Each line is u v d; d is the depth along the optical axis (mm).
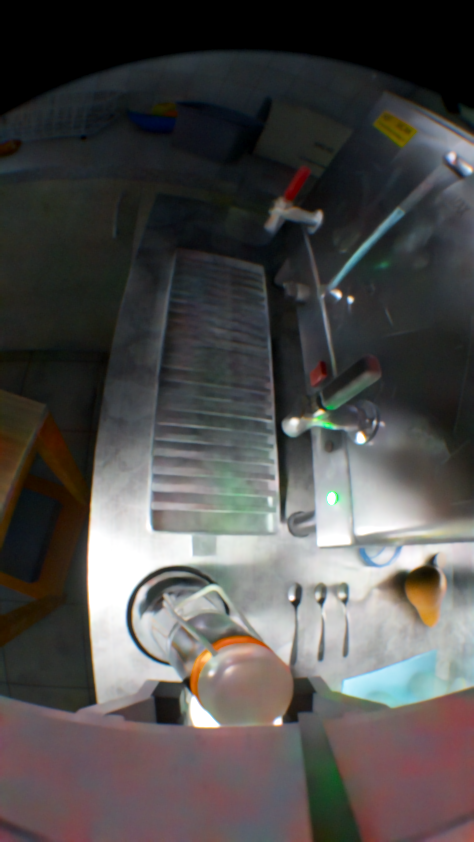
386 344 213
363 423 233
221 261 430
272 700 77
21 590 860
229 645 87
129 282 381
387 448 220
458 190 107
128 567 336
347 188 219
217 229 455
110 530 335
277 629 384
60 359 1122
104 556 329
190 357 377
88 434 1134
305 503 422
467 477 155
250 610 376
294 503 417
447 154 86
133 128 389
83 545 1077
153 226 410
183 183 430
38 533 811
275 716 77
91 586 319
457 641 482
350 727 51
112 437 349
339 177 226
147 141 391
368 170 181
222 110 324
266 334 419
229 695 73
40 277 662
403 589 465
